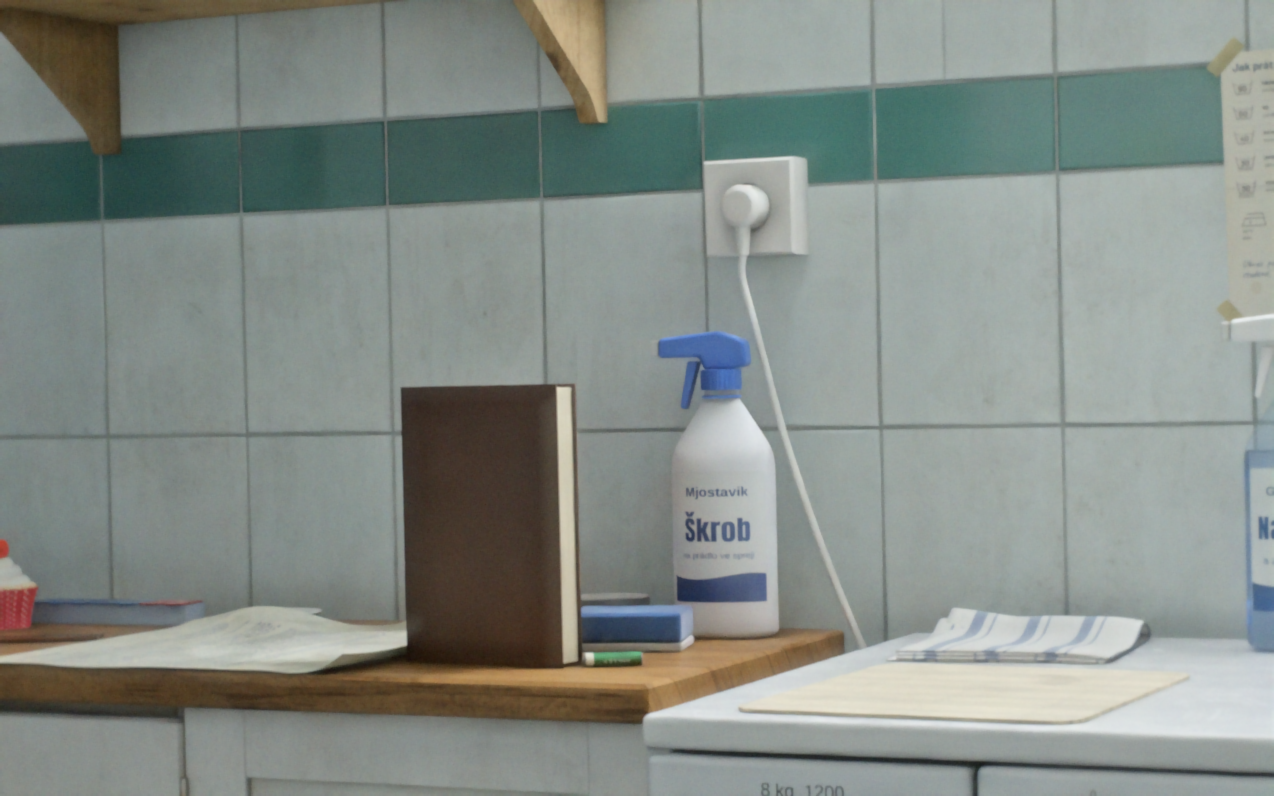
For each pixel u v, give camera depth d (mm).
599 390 2367
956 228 2231
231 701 2056
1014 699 1748
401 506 2451
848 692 1804
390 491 2456
